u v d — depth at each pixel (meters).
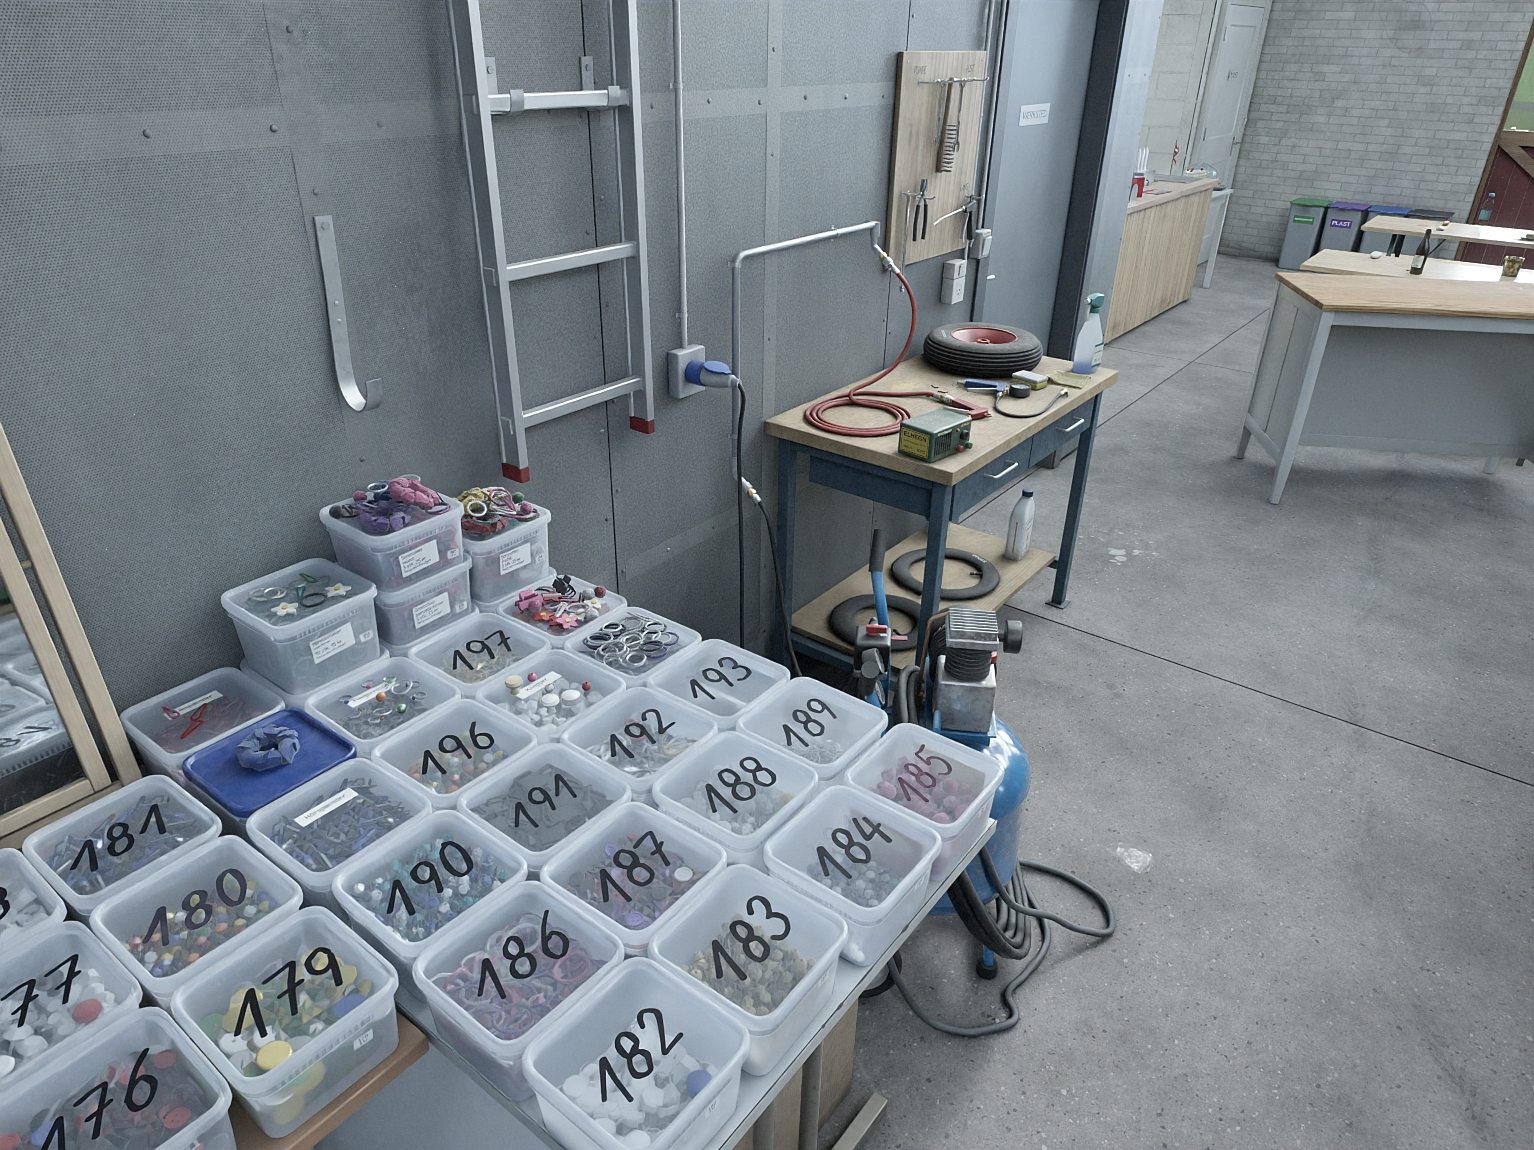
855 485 2.837
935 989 2.227
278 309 1.682
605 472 2.428
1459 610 3.752
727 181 2.459
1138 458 5.053
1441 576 3.989
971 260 3.596
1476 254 8.949
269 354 1.693
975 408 2.909
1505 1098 2.019
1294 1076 2.054
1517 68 8.180
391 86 1.720
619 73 2.057
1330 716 3.155
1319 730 3.085
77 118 1.383
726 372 2.436
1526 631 3.626
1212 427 5.473
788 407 2.962
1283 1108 1.992
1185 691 3.258
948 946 2.332
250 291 1.637
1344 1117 1.977
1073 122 4.167
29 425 1.448
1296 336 4.429
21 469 1.457
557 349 2.191
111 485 1.559
